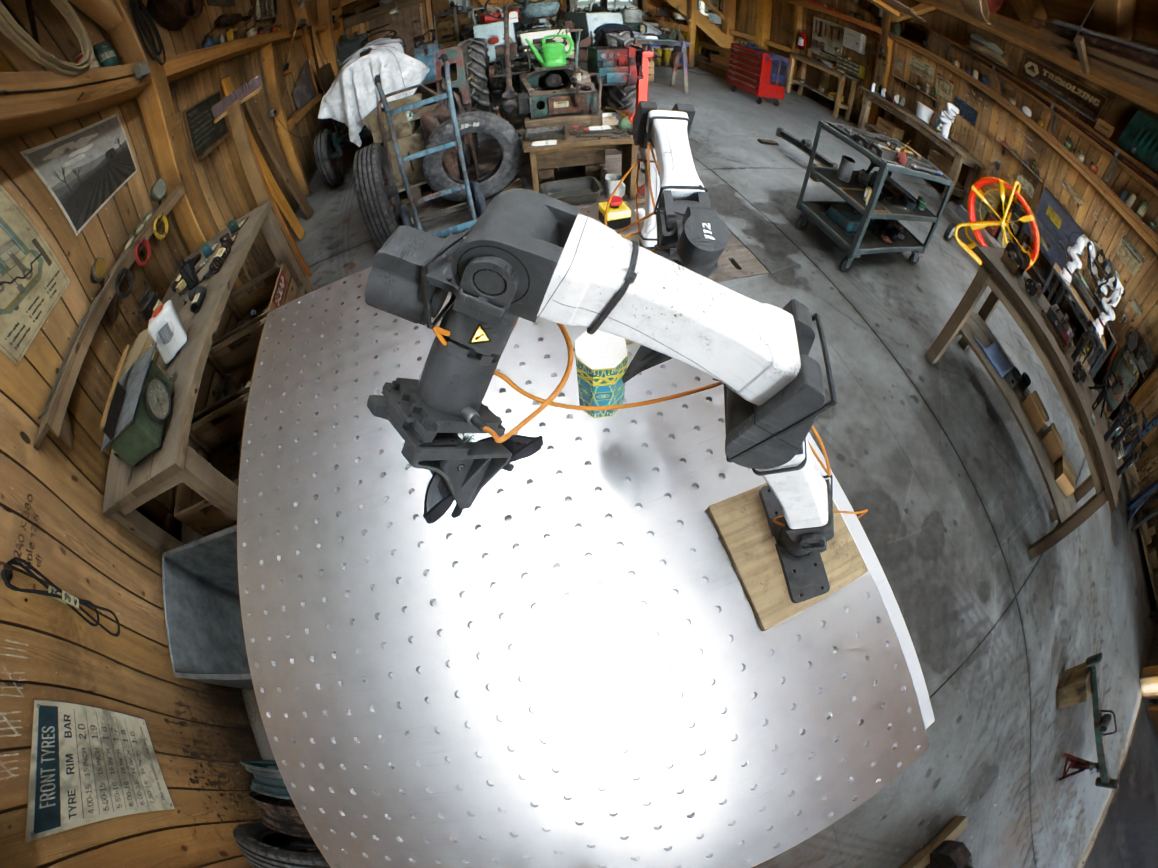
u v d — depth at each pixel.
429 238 0.287
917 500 1.508
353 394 0.827
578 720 0.533
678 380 0.825
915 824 0.710
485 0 4.944
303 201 2.708
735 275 2.186
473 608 0.618
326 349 0.899
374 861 0.355
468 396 0.335
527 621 0.609
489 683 0.568
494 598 0.627
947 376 1.854
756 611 0.593
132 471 0.666
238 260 1.110
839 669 0.545
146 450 0.658
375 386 0.836
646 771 0.489
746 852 0.391
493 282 0.254
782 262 2.264
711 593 0.625
